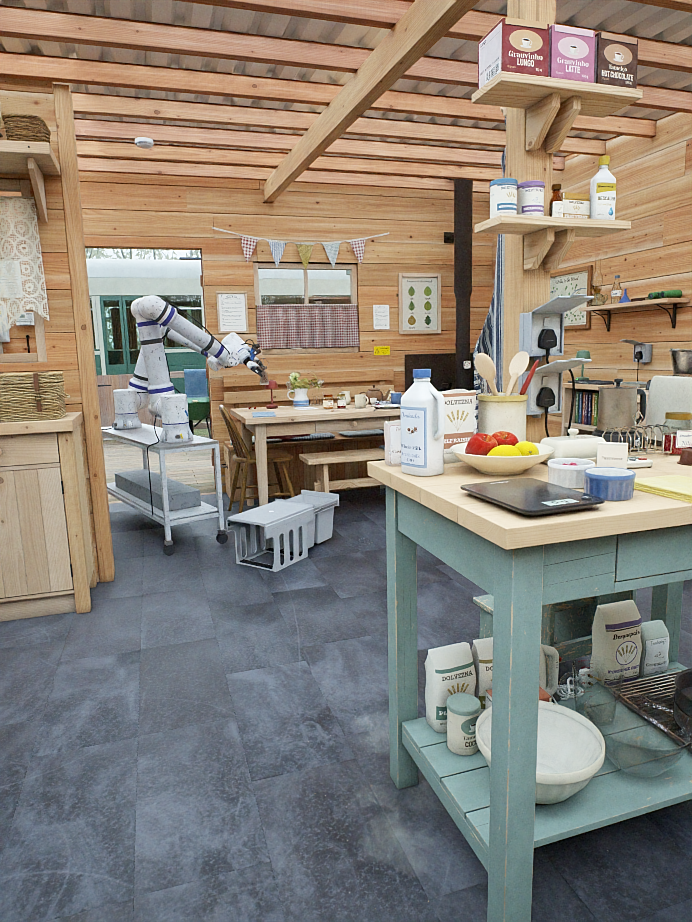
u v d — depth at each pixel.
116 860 1.420
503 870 1.110
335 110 3.047
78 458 2.863
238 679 2.212
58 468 2.699
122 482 4.384
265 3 2.147
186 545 3.800
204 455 7.221
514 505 1.018
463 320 5.261
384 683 2.160
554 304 1.536
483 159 4.359
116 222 4.636
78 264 2.945
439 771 1.404
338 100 2.991
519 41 1.395
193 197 4.772
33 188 2.679
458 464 1.490
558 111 1.535
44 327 2.949
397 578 1.533
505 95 1.472
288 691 2.125
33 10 2.313
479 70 1.494
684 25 2.534
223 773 1.713
